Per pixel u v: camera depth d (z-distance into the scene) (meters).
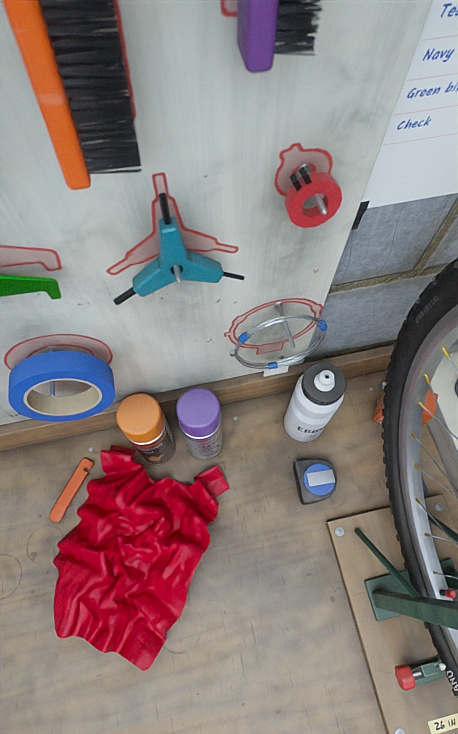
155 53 0.249
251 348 0.622
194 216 0.369
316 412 0.681
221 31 0.246
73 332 0.485
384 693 0.676
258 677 0.697
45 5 0.184
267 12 0.196
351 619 0.729
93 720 0.673
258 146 0.320
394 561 0.746
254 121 0.301
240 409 0.863
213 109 0.287
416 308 0.505
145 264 0.410
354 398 0.875
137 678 0.694
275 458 0.828
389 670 0.687
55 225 0.345
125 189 0.328
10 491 0.799
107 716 0.676
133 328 0.505
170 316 0.500
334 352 0.810
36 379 0.471
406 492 0.655
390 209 0.480
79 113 0.226
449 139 0.404
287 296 0.517
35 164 0.294
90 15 0.189
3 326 0.447
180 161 0.317
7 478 0.808
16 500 0.794
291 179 0.322
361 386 0.885
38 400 0.530
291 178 0.322
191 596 0.739
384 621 0.712
